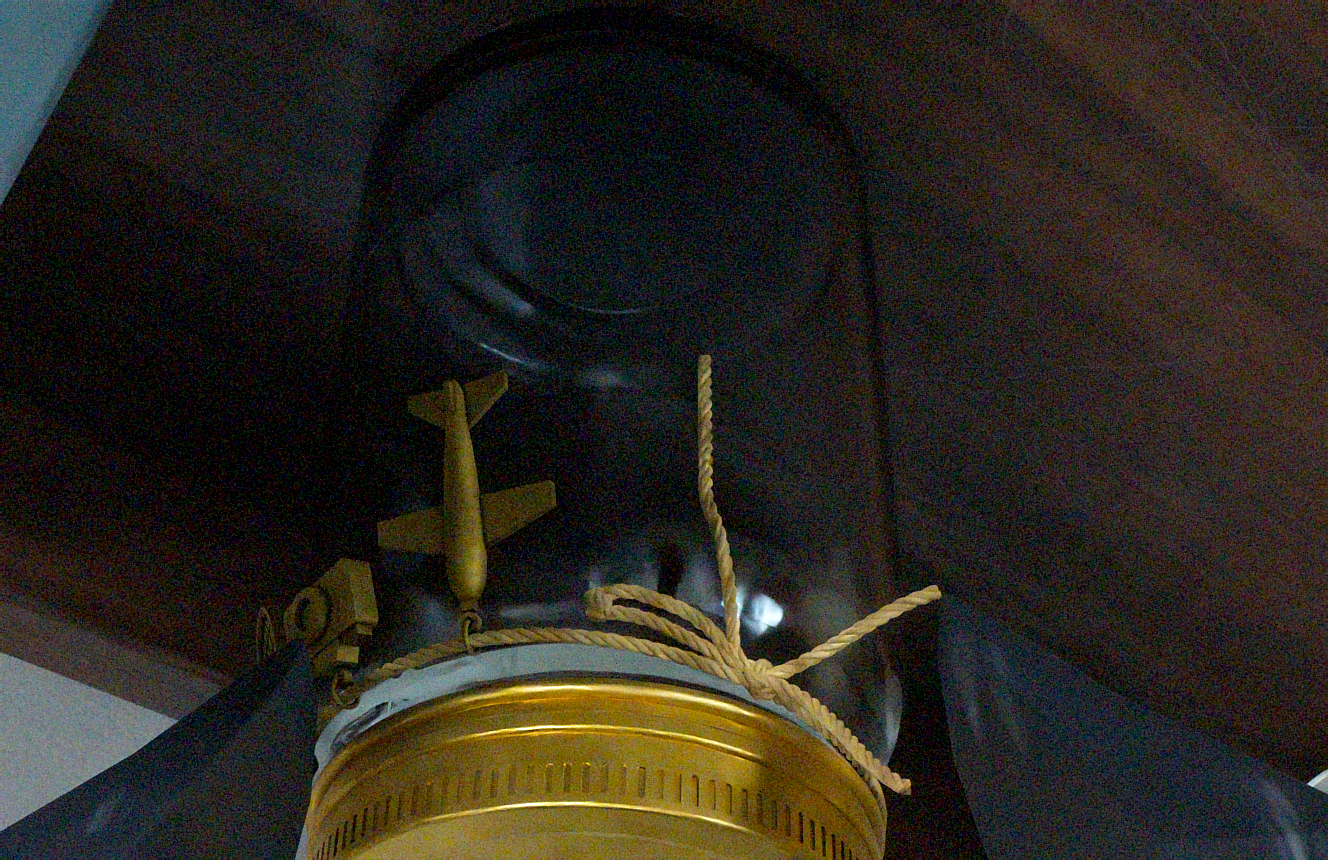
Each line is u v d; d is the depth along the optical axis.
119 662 0.357
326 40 0.308
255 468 0.384
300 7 0.303
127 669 0.359
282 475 0.387
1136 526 0.382
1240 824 0.162
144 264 0.355
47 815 0.200
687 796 0.224
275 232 0.345
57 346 0.373
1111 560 0.392
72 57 0.109
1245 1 0.275
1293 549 0.380
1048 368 0.349
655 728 0.228
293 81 0.316
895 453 0.374
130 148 0.332
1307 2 0.273
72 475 0.362
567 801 0.224
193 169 0.335
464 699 0.236
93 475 0.364
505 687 0.234
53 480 0.359
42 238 0.352
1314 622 0.399
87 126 0.329
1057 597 0.404
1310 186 0.303
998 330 0.343
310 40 0.308
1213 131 0.297
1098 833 0.178
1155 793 0.171
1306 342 0.332
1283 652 0.409
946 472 0.376
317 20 0.305
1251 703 0.426
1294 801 0.165
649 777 0.225
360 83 0.315
